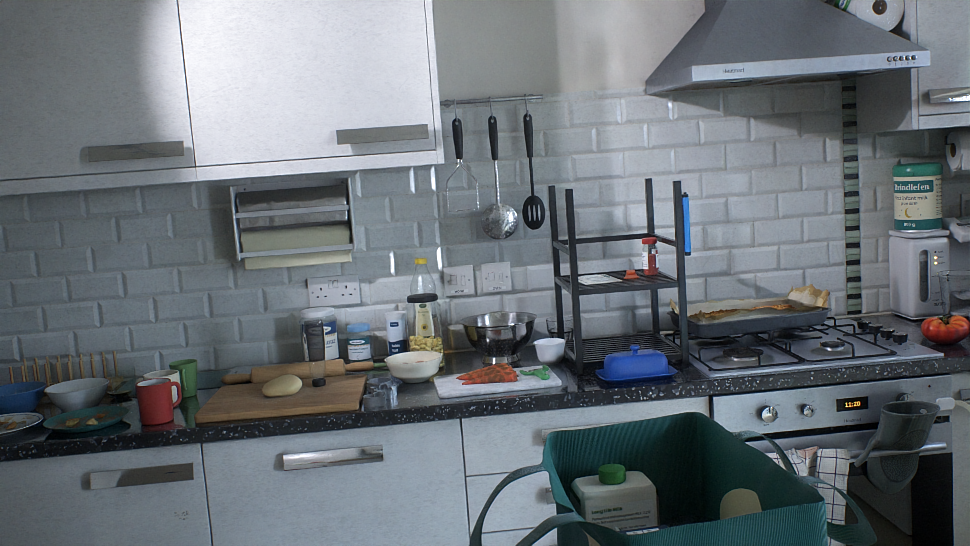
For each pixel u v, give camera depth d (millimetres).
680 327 2422
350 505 2251
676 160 2808
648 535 813
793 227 2862
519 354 2658
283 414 2221
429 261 2775
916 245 2750
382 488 2253
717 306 2750
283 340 2766
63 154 2348
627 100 2772
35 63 2318
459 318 2802
